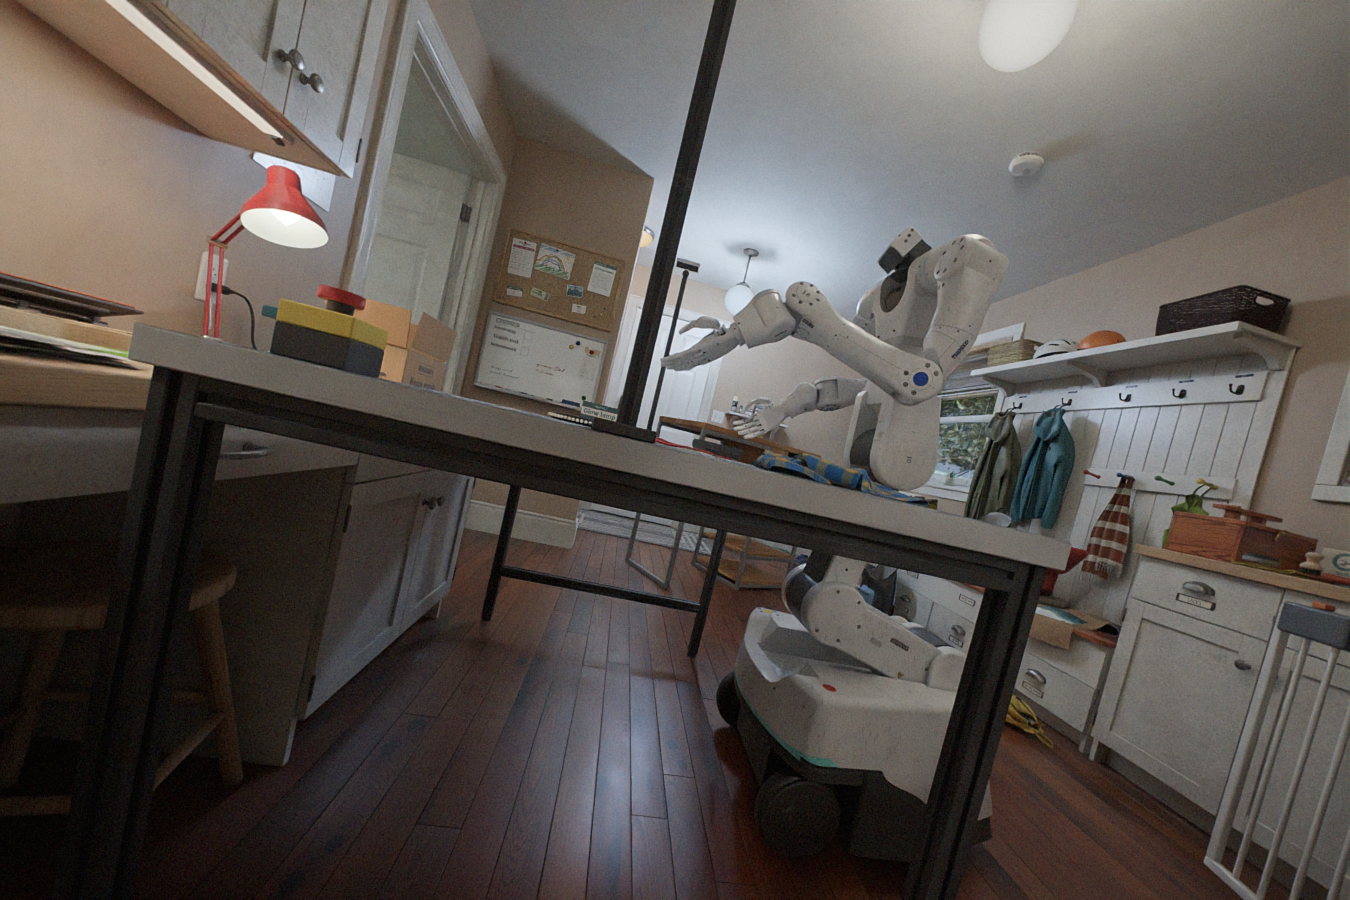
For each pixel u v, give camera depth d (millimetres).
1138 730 1703
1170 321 2107
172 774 887
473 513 3013
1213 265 2227
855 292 4036
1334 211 1859
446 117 2164
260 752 952
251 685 940
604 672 1633
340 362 467
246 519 917
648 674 1692
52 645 752
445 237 2671
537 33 2086
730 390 4776
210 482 429
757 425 1619
